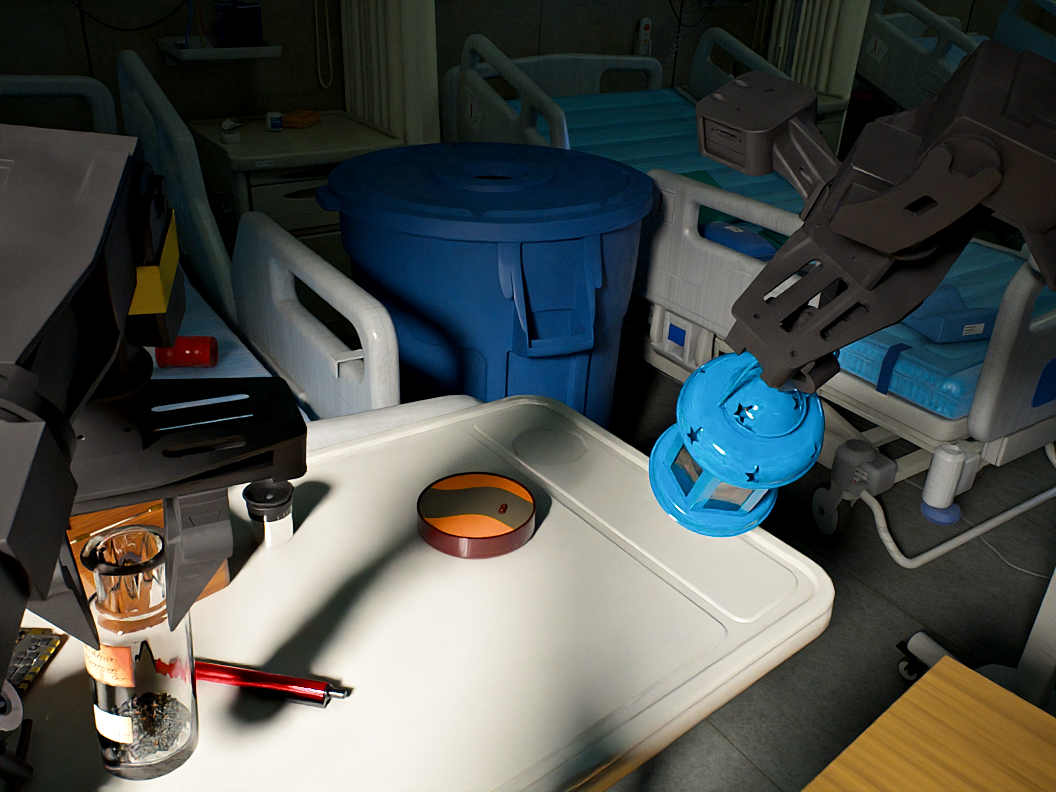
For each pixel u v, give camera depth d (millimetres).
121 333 282
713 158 458
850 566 2184
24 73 2459
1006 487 2529
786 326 458
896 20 4051
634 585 685
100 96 2432
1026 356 1629
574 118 2952
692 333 2225
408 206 1719
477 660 609
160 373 1573
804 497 2444
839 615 2025
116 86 2594
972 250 2427
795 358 420
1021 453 1802
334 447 841
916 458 2182
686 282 2161
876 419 1959
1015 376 1639
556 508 771
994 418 1666
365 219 1742
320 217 2568
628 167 2083
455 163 1991
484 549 698
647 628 643
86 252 249
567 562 706
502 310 1760
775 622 652
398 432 870
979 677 827
